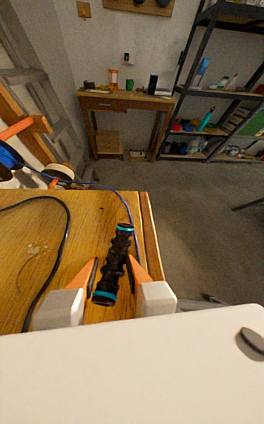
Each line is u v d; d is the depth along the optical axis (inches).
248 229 43.83
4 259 4.89
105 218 6.51
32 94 24.49
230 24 35.45
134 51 40.06
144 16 34.11
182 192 54.69
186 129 55.39
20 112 15.28
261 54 41.21
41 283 4.46
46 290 4.33
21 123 13.93
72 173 23.35
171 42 38.47
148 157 73.82
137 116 59.48
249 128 54.30
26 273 4.63
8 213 6.30
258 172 71.10
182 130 56.50
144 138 71.22
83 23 34.97
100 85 43.55
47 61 29.99
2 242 5.32
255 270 34.62
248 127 53.86
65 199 7.20
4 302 4.05
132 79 45.13
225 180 63.32
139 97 39.44
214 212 48.10
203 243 39.01
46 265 4.85
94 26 35.47
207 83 48.15
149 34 36.97
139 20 34.69
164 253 36.02
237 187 60.03
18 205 6.43
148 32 36.62
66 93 40.45
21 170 22.75
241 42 38.73
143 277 2.46
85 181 40.43
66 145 41.11
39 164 27.72
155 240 5.89
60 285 4.46
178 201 50.75
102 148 60.97
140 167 65.87
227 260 35.95
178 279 31.79
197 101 53.93
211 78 46.76
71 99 44.50
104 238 5.77
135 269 2.79
